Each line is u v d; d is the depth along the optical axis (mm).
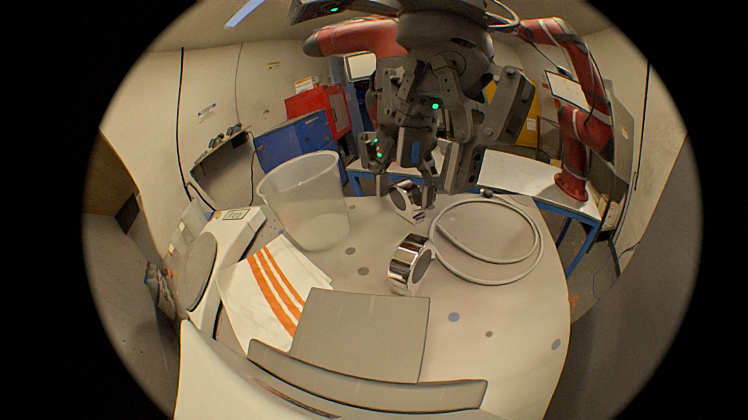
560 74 175
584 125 219
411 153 163
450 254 254
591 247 945
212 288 193
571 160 432
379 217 332
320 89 1566
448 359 147
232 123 1044
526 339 136
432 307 201
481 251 249
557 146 2056
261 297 224
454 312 191
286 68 1402
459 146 110
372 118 707
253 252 307
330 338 124
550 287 177
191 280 172
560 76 188
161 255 321
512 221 280
